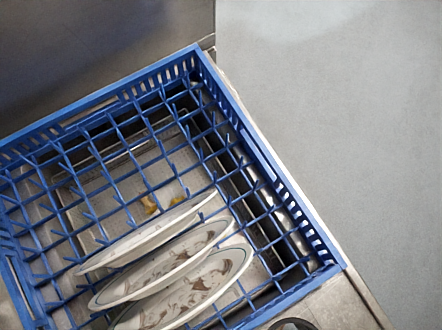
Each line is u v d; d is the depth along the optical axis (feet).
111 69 2.432
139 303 2.005
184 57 2.425
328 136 5.652
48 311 2.130
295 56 6.102
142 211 3.139
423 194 5.371
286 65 6.047
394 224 5.230
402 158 5.547
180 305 1.750
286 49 6.144
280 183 2.238
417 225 5.226
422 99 5.868
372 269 5.033
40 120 2.237
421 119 5.755
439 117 5.770
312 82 5.949
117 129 2.500
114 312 2.504
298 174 5.456
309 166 5.496
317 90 5.903
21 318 1.877
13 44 1.832
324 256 2.162
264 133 5.662
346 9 6.416
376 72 6.016
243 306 2.974
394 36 6.248
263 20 6.326
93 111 2.619
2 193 2.425
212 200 3.173
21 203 2.333
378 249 5.119
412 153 5.573
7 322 2.167
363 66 6.050
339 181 5.426
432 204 5.324
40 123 2.230
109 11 2.004
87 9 1.910
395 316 4.835
